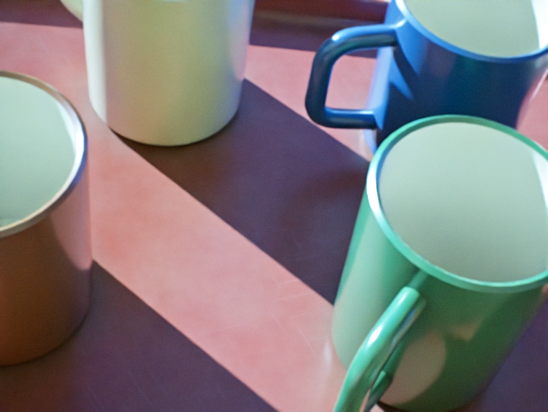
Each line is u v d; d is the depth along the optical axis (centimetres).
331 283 41.8
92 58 43.2
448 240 40.4
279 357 39.2
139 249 41.9
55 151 36.9
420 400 36.9
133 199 43.6
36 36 49.7
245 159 45.8
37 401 36.8
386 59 42.3
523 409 38.8
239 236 42.9
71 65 48.6
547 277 30.9
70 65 48.6
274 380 38.5
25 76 34.9
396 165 35.5
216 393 37.9
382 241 31.8
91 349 38.5
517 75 39.3
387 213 38.2
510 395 39.2
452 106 40.8
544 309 42.2
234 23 40.9
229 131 46.9
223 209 43.8
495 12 45.1
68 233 33.2
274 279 41.7
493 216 38.1
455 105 40.7
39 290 34.0
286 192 44.8
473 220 38.9
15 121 36.7
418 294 31.6
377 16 52.3
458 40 47.2
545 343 41.0
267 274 41.8
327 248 43.0
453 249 40.7
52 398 36.9
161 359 38.6
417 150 35.7
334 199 44.9
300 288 41.5
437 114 41.5
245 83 49.1
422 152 36.0
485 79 39.2
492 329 32.4
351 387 31.1
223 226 43.2
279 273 41.9
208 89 43.1
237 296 40.9
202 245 42.4
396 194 37.4
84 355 38.3
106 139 45.7
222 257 42.1
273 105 48.3
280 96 48.8
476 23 46.1
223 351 39.1
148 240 42.2
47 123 36.0
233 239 42.8
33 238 31.4
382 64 43.0
